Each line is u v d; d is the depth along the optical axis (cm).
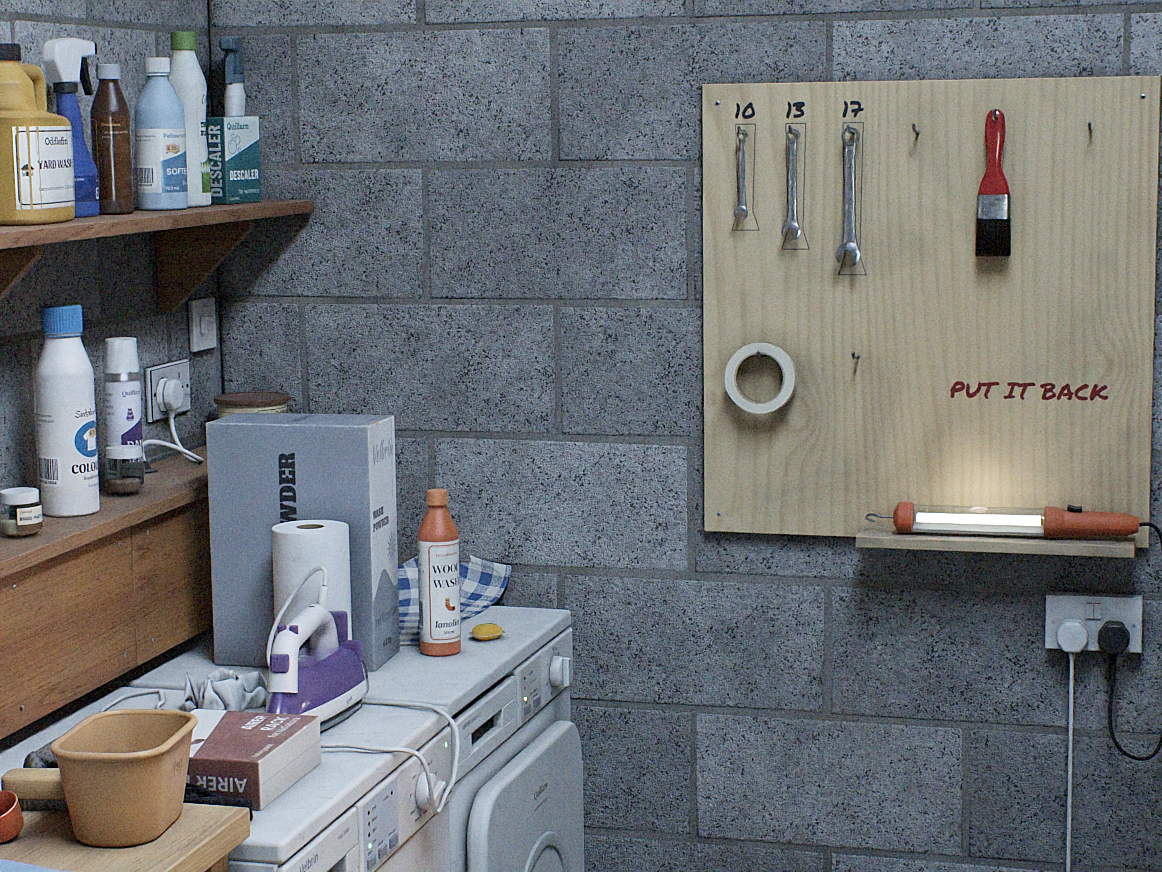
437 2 359.8
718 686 363.8
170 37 341.2
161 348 356.6
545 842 339.4
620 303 359.1
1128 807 348.9
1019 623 349.2
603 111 355.2
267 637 325.3
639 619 365.8
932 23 339.7
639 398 360.4
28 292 314.9
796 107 344.8
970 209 340.0
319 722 276.2
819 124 344.3
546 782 340.2
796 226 343.7
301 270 372.8
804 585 357.7
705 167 350.0
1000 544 336.6
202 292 370.8
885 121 341.5
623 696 368.4
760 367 352.2
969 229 340.5
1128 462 339.2
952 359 344.0
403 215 366.6
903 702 356.0
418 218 366.0
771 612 359.7
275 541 312.9
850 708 358.4
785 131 345.8
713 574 361.5
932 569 351.7
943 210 341.1
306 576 308.6
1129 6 331.9
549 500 367.0
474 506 370.6
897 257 344.0
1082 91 333.2
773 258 349.2
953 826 356.8
